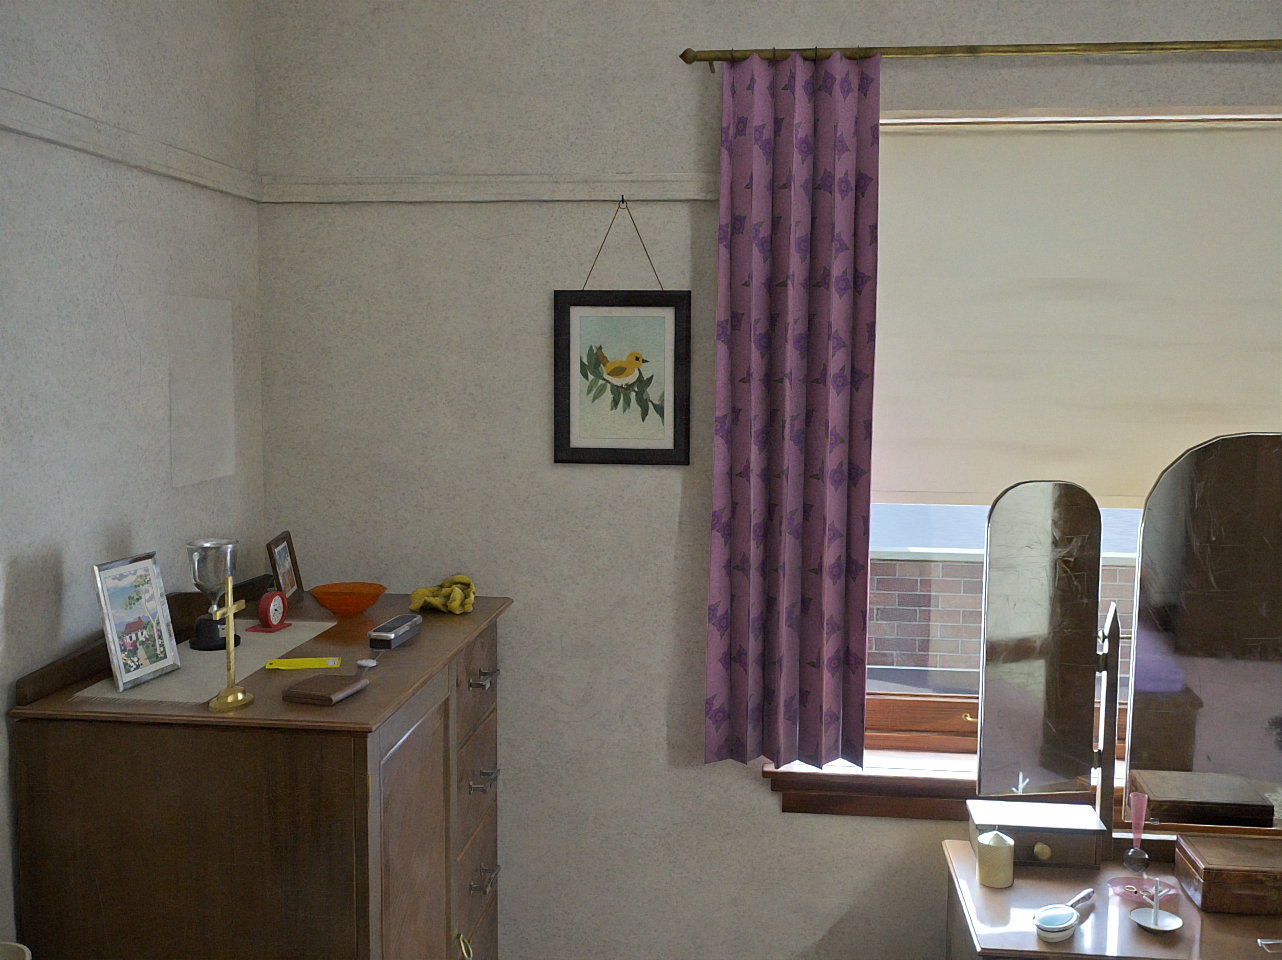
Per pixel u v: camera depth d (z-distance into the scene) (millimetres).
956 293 2667
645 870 2779
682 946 2786
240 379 2669
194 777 1834
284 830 1826
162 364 2332
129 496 2222
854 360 2550
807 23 2570
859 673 2575
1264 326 2602
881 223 2672
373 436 2757
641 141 2631
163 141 2320
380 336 2735
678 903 2778
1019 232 2641
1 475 1855
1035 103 2534
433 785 2156
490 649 2639
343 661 2138
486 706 2612
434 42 2661
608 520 2715
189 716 1816
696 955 2784
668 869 2773
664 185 2616
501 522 2743
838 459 2556
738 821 2745
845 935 2741
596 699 2756
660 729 2745
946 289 2668
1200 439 2637
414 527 2766
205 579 2188
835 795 2697
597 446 2695
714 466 2574
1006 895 2322
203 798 1835
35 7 1918
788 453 2517
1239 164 2579
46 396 1965
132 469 2231
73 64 2023
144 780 1843
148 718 1818
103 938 1875
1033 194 2630
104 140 2087
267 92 2712
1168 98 2504
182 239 2400
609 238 2657
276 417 2779
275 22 2696
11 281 1871
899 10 2547
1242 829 2605
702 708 2730
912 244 2668
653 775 2757
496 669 2558
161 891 1857
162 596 2057
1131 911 2224
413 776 2035
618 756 2762
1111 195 2613
